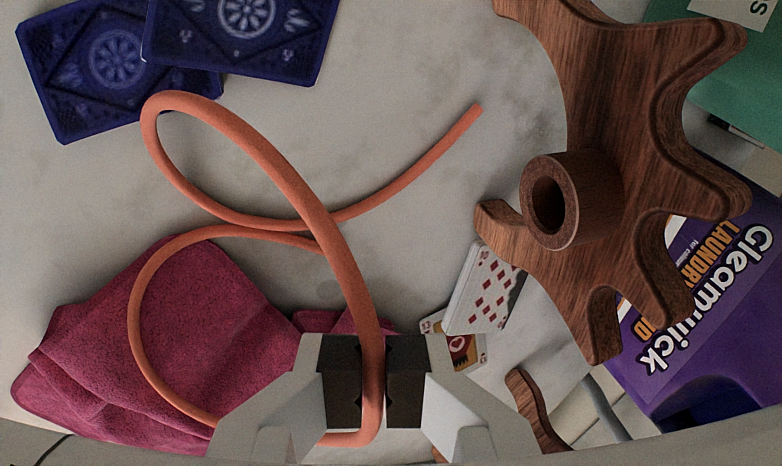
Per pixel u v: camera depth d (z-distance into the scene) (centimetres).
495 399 7.5
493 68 17.3
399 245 21.3
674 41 8.2
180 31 11.3
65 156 12.6
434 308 25.3
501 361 32.6
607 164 11.3
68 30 9.8
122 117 12.1
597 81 11.2
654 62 9.0
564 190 11.1
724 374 17.5
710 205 8.4
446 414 8.0
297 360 8.6
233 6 11.7
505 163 20.7
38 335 16.1
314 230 8.5
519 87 18.3
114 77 11.3
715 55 7.6
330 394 8.5
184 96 9.0
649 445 5.3
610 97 10.8
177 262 16.8
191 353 16.9
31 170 12.3
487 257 22.9
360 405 8.9
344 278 8.6
